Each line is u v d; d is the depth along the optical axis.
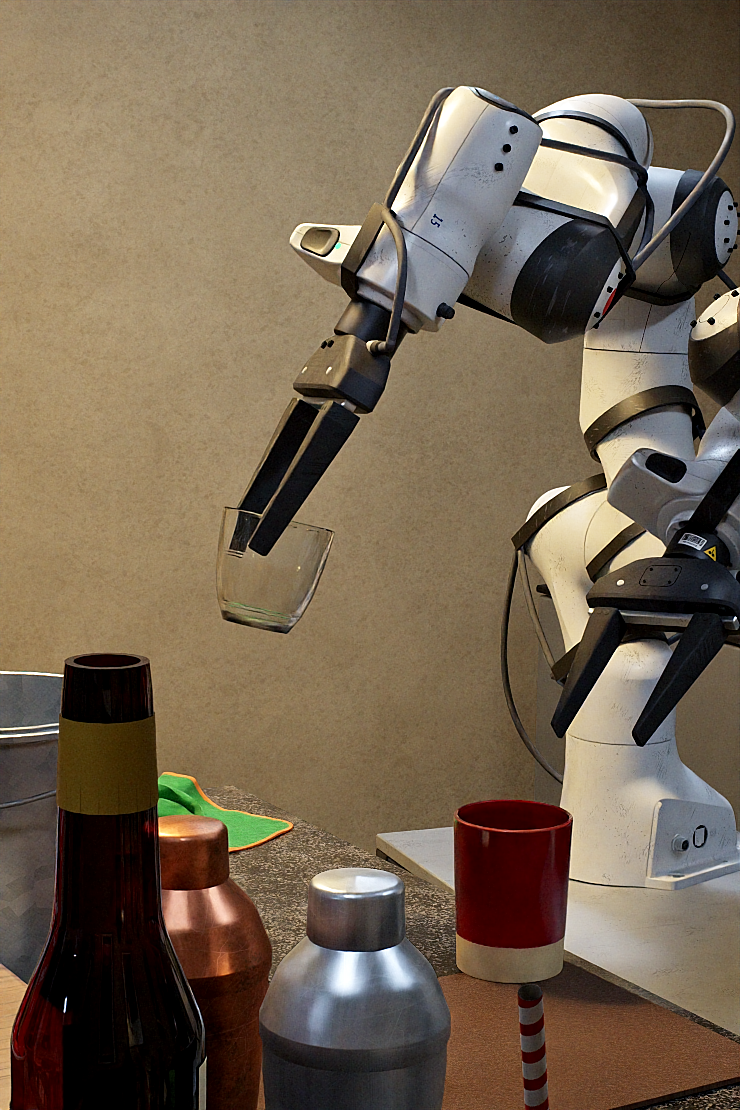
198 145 3.129
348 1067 0.963
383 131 3.281
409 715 3.447
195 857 1.064
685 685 1.614
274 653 3.307
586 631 1.684
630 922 2.049
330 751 3.381
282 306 3.234
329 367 1.578
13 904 1.452
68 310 3.062
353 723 3.396
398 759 3.448
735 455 1.707
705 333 1.664
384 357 1.587
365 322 1.599
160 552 3.186
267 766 3.327
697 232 1.991
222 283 3.178
